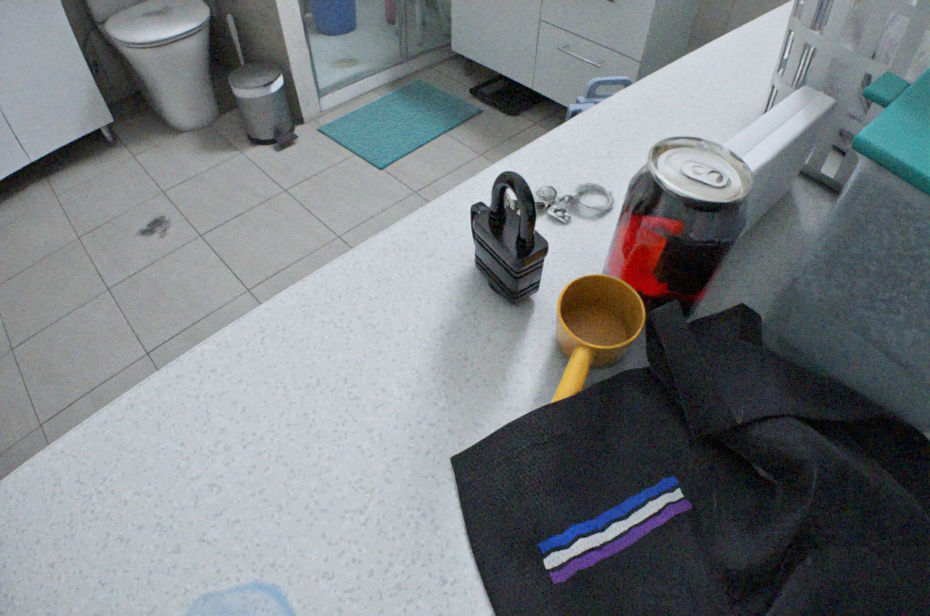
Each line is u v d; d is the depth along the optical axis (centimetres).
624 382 27.8
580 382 25.7
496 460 24.2
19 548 21.5
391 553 22.8
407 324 30.7
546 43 183.1
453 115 208.2
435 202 37.6
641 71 165.0
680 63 53.4
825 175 40.1
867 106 40.1
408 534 23.3
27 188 177.5
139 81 193.7
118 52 177.1
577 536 22.4
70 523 22.6
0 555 21.1
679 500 24.1
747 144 28.9
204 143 194.2
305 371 28.4
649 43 157.7
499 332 30.5
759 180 29.2
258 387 27.7
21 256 155.3
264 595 21.4
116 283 149.0
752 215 34.6
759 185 30.1
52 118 165.3
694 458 25.1
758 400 24.8
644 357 29.8
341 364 28.8
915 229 28.8
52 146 170.9
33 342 134.7
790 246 36.2
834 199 40.0
